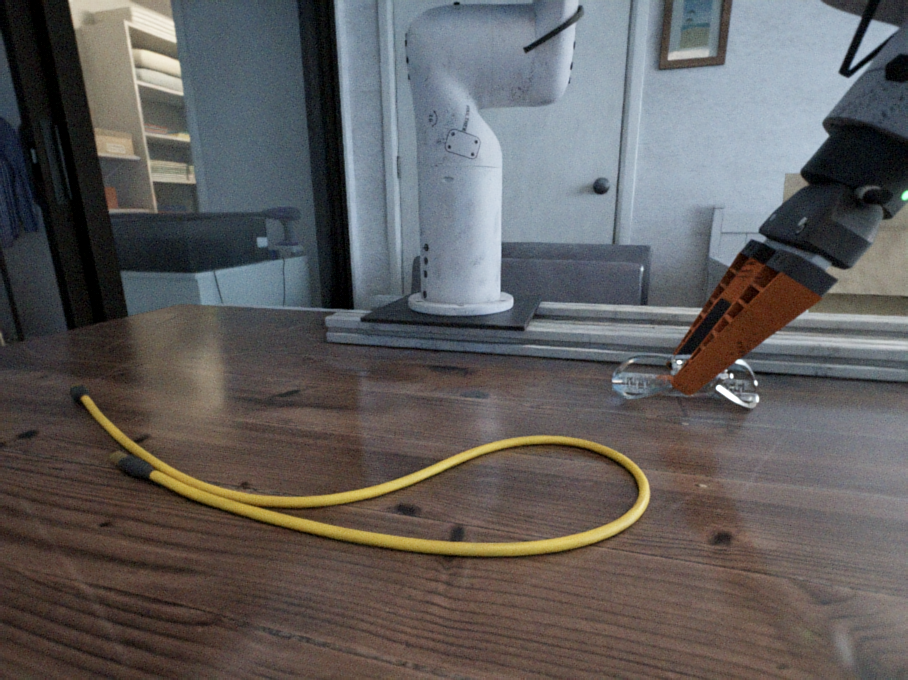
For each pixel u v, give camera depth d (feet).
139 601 0.635
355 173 7.436
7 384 1.435
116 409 1.248
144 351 1.759
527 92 1.646
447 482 0.904
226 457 1.002
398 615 0.609
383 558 0.709
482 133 1.651
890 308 3.632
